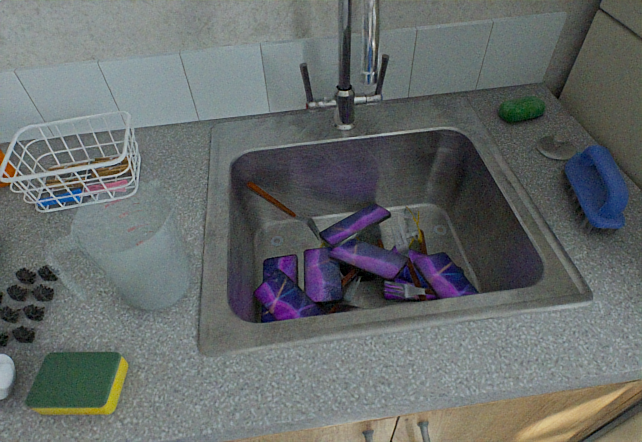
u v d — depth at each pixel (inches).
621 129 30.09
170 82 32.52
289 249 35.87
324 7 30.41
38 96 32.00
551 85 37.87
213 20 30.10
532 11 32.60
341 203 37.39
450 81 35.61
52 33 29.36
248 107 34.99
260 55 31.86
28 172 31.82
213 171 30.74
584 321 21.96
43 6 28.06
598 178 26.79
